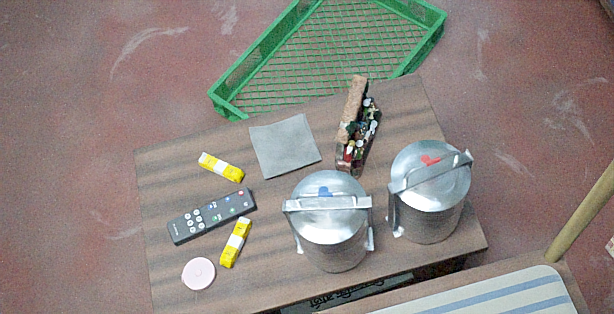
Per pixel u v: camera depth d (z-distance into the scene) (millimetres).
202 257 1146
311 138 1228
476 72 1764
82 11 2032
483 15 1853
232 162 1232
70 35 1989
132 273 1593
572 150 1622
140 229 1647
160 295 1121
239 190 1179
